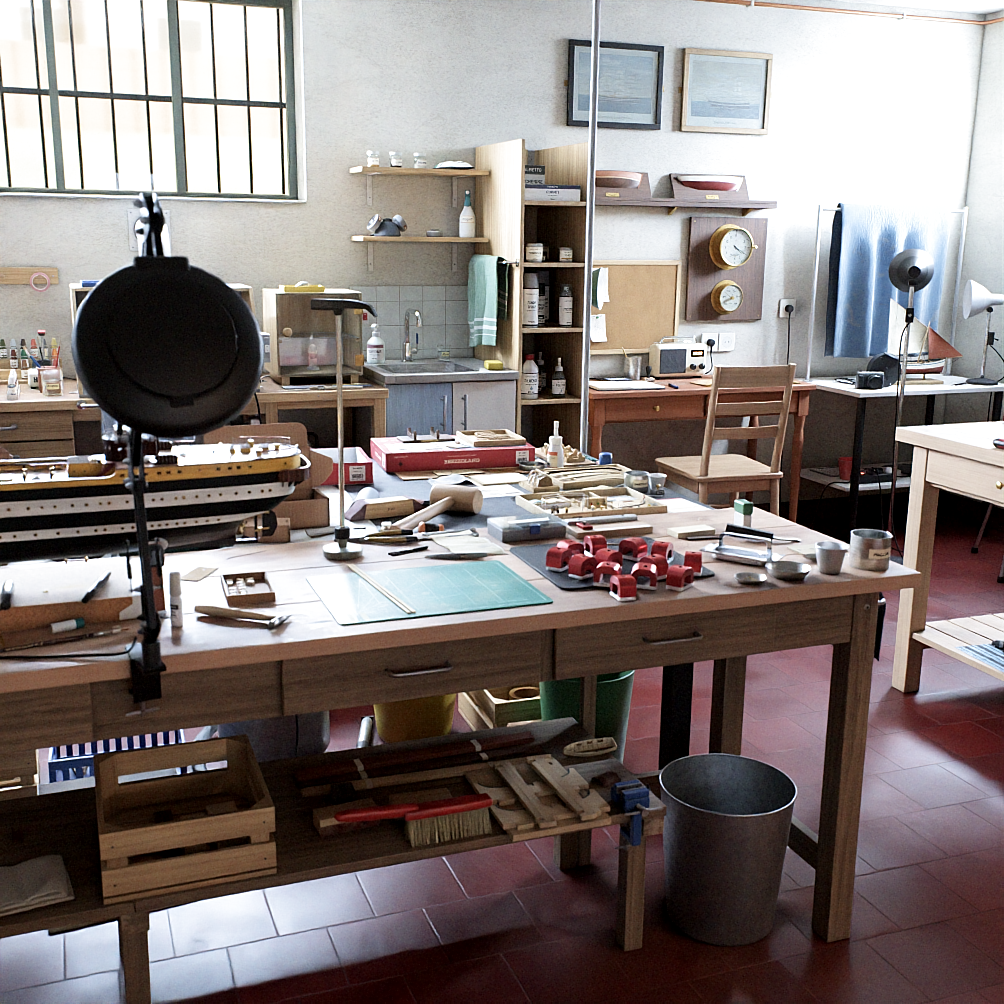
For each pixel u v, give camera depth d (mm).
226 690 1786
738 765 2479
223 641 1734
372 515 2561
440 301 4873
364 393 4217
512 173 4429
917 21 5400
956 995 2187
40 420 3861
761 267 5367
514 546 2280
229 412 1243
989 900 2500
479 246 4826
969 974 2249
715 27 5055
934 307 5598
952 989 2204
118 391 1197
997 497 3206
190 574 2062
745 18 5095
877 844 2720
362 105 4600
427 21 4619
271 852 1919
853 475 5203
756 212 5320
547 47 4812
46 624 1784
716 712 2680
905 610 3588
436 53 4658
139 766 2108
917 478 3497
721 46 5084
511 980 2207
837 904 2324
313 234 4641
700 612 2044
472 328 4760
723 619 2065
